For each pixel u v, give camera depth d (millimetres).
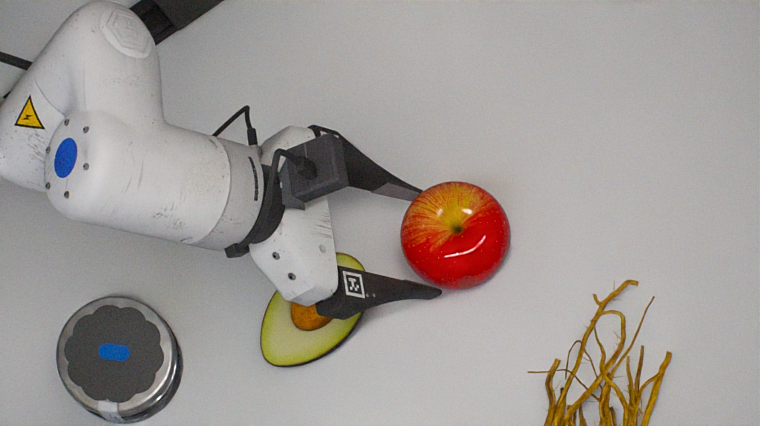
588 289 1199
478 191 1157
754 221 1214
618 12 1271
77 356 1137
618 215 1217
